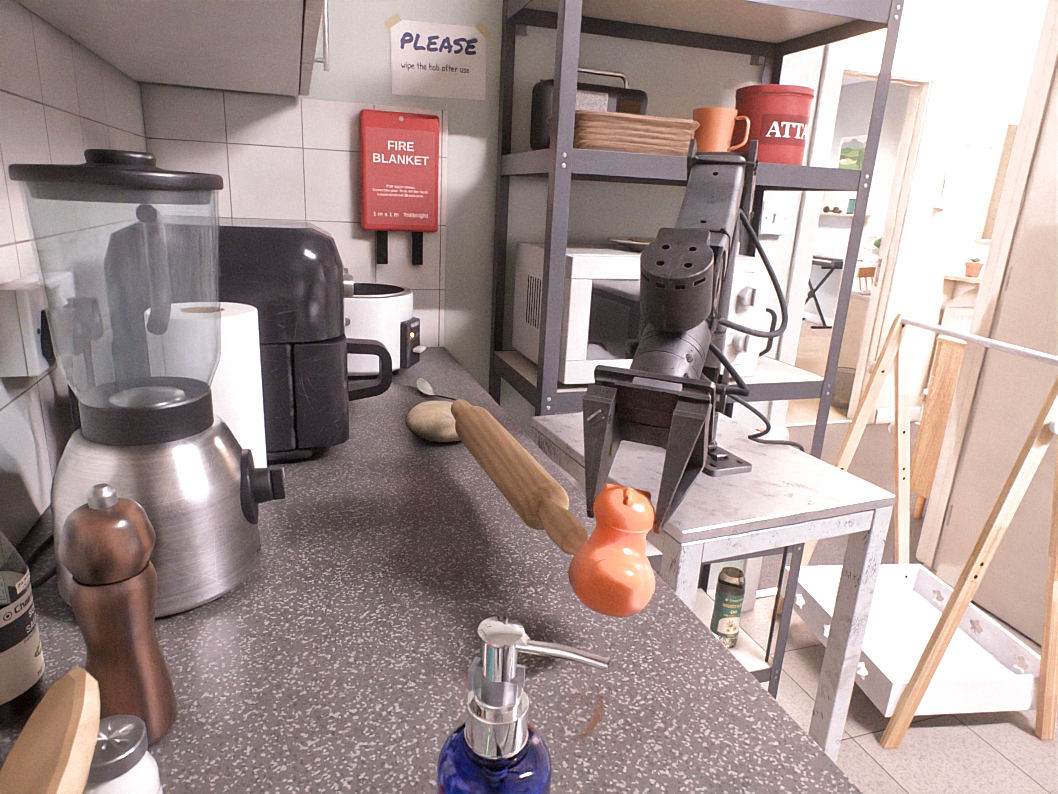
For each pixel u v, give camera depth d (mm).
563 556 706
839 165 7601
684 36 1601
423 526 755
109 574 404
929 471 2845
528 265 1524
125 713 429
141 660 433
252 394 750
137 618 423
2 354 641
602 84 1595
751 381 1503
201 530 568
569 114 1192
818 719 1013
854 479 950
